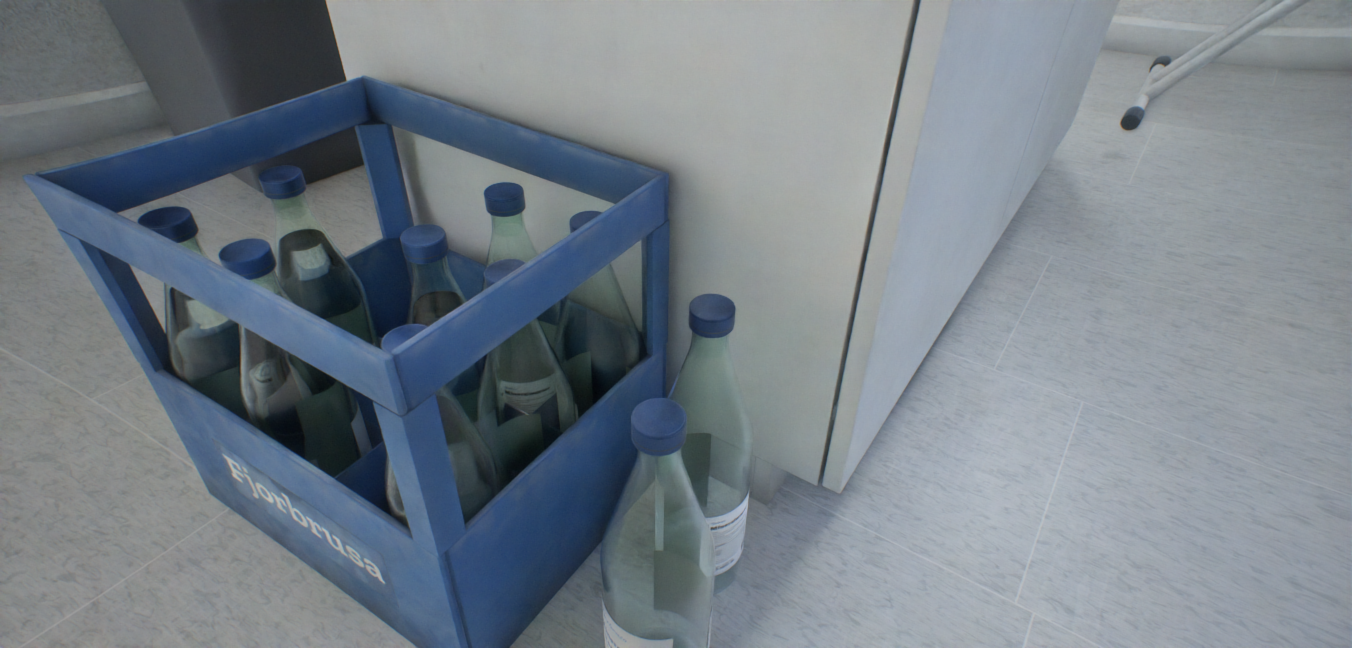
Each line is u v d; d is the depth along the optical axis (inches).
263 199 48.26
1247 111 61.39
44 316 38.49
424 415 17.48
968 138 24.31
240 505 28.19
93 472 30.73
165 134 55.31
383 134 29.71
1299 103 62.23
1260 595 27.42
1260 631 26.41
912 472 31.17
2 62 50.05
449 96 28.01
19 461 31.29
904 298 24.73
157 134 55.25
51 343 36.88
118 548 28.00
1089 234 46.52
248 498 27.09
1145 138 57.67
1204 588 27.44
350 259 31.13
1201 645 25.82
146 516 29.03
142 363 25.66
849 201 20.94
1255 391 35.59
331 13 29.39
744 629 25.57
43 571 27.47
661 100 22.77
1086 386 35.57
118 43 53.64
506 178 28.53
